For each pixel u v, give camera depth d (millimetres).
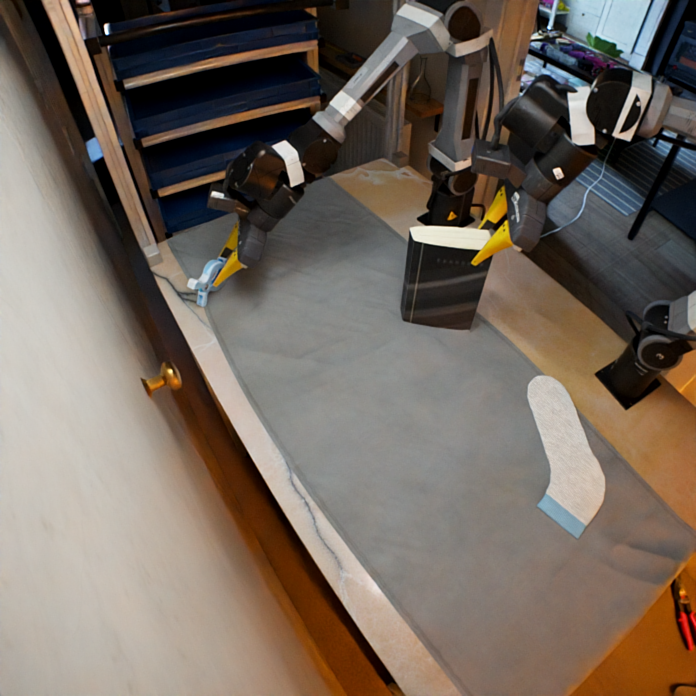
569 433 631
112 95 1255
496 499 577
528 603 495
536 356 718
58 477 165
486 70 1212
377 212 933
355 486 589
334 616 1254
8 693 82
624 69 407
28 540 118
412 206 947
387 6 1436
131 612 163
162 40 1318
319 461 609
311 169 651
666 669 1130
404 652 465
